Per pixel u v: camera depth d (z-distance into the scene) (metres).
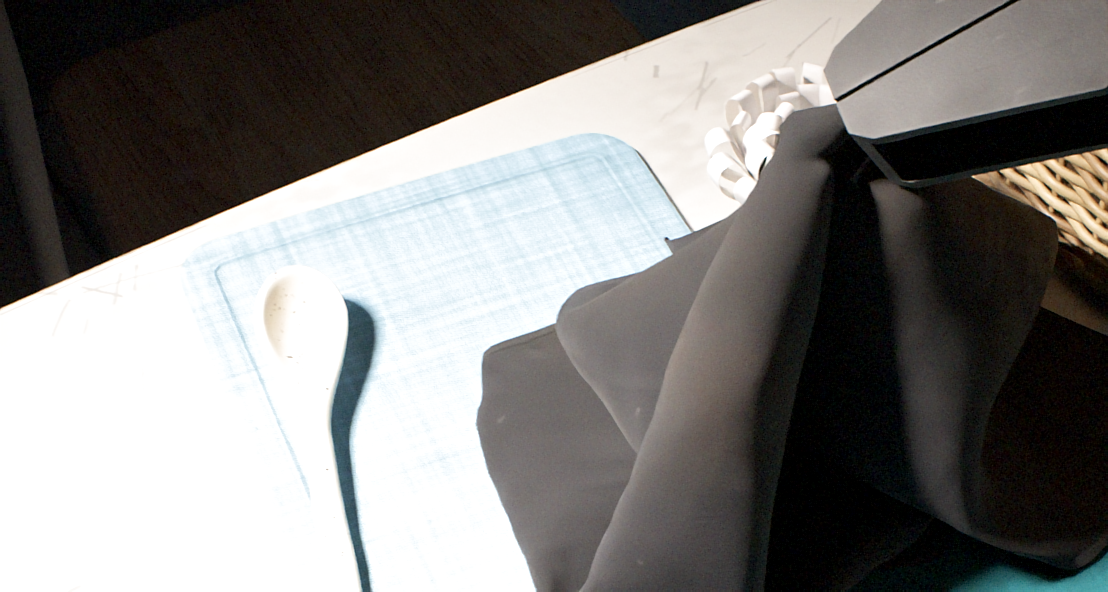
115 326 0.521
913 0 0.399
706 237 0.451
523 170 0.554
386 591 0.464
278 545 0.476
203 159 0.942
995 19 0.383
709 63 0.588
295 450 0.490
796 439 0.477
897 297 0.428
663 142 0.565
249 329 0.516
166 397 0.505
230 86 0.976
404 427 0.495
